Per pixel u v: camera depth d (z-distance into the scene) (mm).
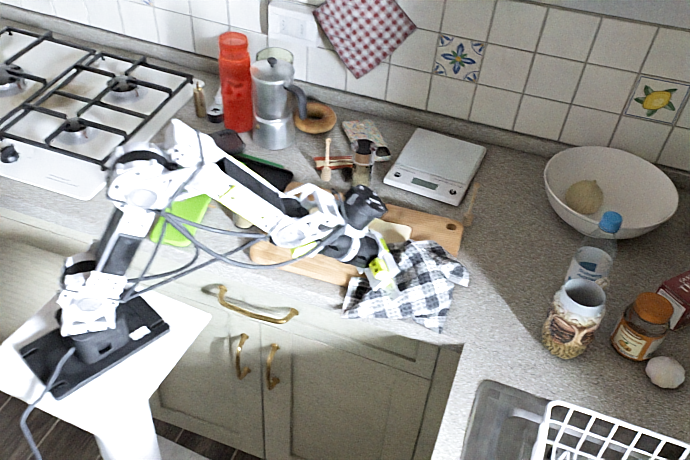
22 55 1738
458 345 1225
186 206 1412
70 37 1887
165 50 1801
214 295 1452
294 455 1803
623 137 1516
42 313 1229
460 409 1115
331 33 1532
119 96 1686
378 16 1472
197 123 1639
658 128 1476
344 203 1101
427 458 1565
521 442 1084
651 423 1117
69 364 1144
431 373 1356
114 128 1529
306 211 1076
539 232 1422
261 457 1865
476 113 1602
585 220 1318
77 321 1113
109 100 1674
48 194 1435
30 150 1527
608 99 1472
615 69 1427
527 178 1547
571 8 1385
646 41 1370
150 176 933
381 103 1667
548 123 1556
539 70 1482
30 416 2066
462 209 1462
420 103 1637
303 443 1748
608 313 1275
